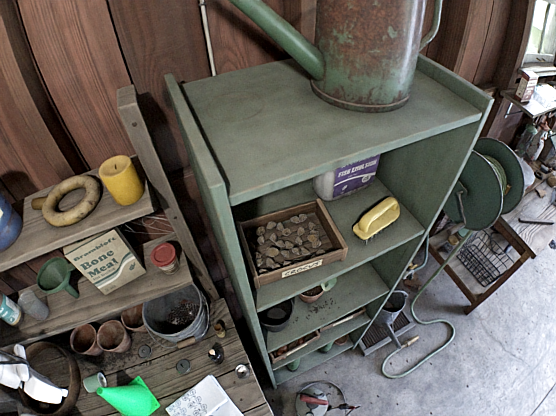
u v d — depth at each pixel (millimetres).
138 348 968
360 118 476
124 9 500
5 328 653
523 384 1421
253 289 685
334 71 461
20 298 723
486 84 1183
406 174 779
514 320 1743
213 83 574
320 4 416
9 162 583
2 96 477
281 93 535
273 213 759
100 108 622
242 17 621
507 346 1631
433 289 1967
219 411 831
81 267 638
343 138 441
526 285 1904
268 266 716
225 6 587
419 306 1894
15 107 513
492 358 1599
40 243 489
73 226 514
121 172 495
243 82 571
